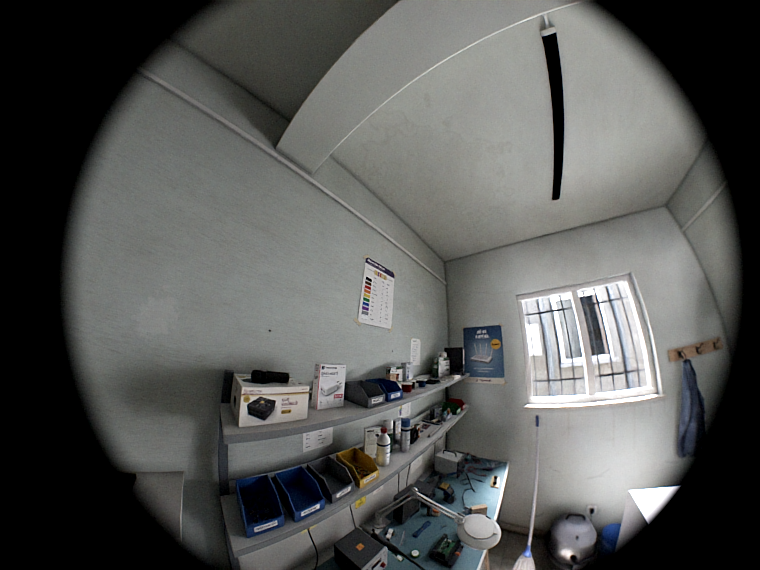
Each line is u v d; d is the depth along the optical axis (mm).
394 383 784
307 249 766
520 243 1742
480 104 652
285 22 285
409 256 1556
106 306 160
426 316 1594
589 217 1222
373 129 826
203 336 379
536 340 2477
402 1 205
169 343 292
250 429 270
